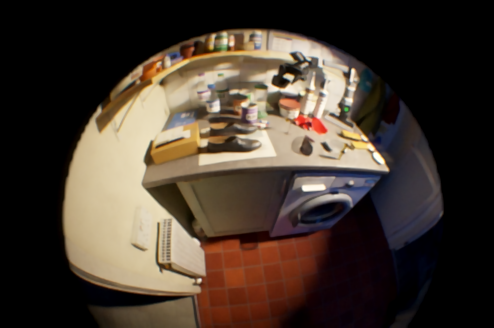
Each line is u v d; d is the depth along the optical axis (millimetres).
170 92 643
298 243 1418
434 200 606
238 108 704
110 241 324
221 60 529
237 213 975
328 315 1128
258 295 1210
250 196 829
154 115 584
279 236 1439
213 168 576
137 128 454
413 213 981
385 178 1392
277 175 691
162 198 765
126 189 433
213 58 501
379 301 1142
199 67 539
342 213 1067
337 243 1430
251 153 616
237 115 747
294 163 607
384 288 1204
